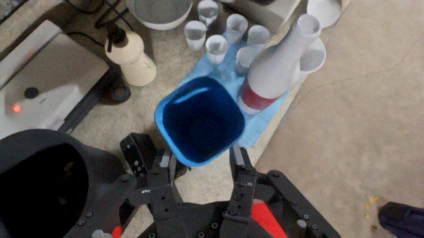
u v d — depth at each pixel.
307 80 1.505
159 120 0.178
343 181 1.348
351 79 1.535
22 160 0.336
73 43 0.424
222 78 0.526
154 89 0.507
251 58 0.519
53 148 0.367
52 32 0.424
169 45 0.538
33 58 0.411
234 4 0.546
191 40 0.490
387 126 1.466
